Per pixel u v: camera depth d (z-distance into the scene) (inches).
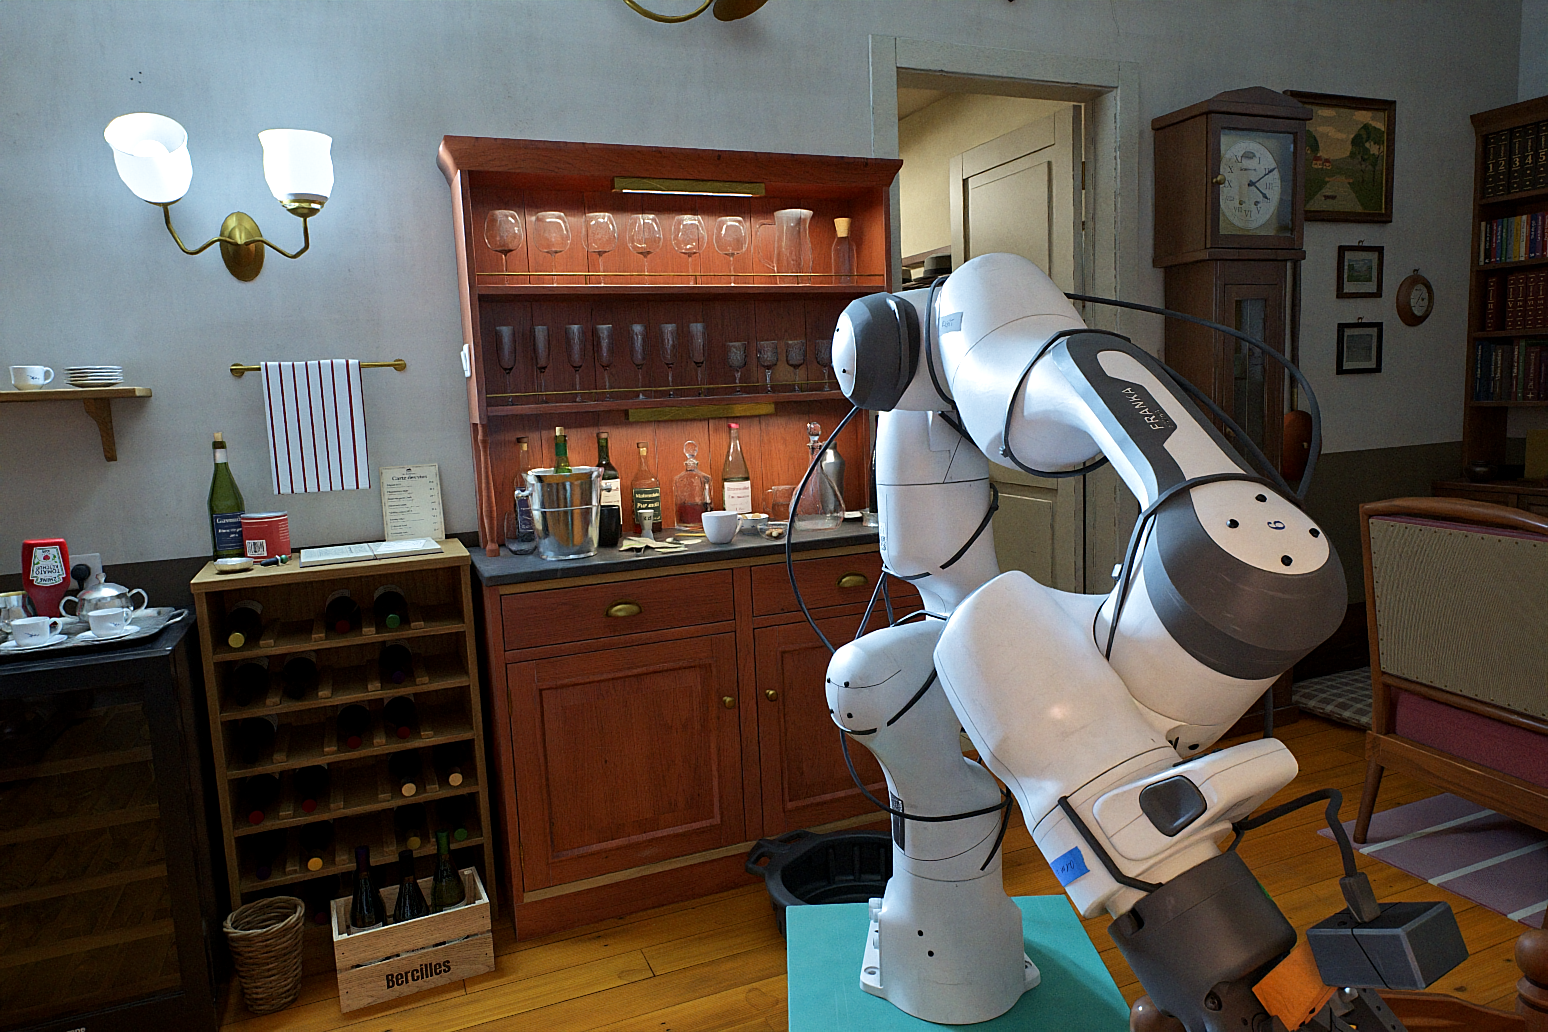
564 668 95.12
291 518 101.60
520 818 94.92
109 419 93.71
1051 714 20.35
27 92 89.76
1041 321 27.86
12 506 92.42
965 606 22.29
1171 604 19.81
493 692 95.75
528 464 108.99
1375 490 163.71
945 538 36.90
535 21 105.90
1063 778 19.82
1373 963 15.78
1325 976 16.43
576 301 109.26
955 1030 38.14
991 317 28.52
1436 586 97.38
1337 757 132.71
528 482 95.94
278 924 85.66
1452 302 166.39
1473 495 162.81
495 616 92.10
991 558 38.01
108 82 92.01
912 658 36.63
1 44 88.70
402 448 105.04
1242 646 19.20
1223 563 19.15
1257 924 17.97
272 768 91.38
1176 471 21.17
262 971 85.56
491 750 102.54
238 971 86.02
